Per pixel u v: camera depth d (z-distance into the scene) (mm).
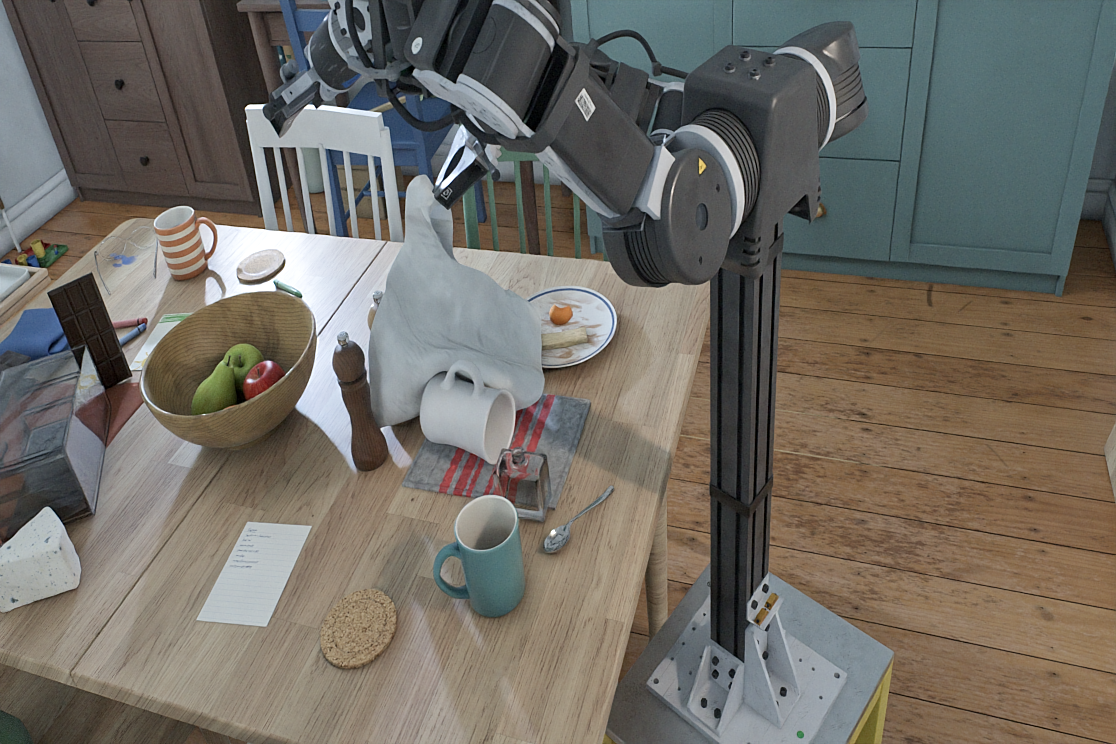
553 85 724
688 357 1406
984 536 2084
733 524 1141
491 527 1117
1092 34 2316
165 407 1362
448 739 979
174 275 1765
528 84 682
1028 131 2481
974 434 2322
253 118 2023
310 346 1345
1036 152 2501
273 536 1232
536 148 702
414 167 3763
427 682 1035
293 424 1405
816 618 1383
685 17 2649
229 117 3457
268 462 1347
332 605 1134
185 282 1764
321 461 1334
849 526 2154
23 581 1177
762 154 851
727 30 2618
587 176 732
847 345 2643
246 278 1734
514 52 669
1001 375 2470
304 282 1710
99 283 1802
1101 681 1792
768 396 1078
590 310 1513
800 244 2867
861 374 2543
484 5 704
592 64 1131
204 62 3380
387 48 851
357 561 1182
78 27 3494
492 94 667
